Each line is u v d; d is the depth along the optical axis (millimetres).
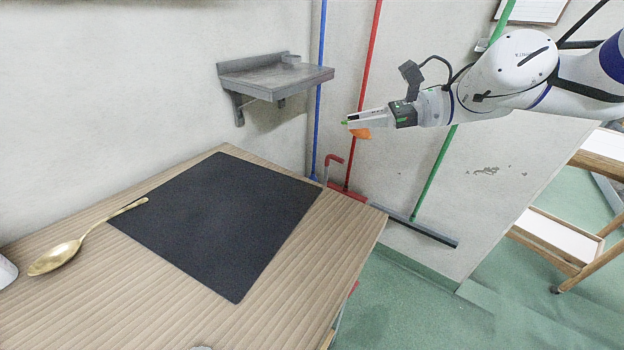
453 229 1152
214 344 365
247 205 610
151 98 625
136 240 508
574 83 366
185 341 366
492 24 732
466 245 1155
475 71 429
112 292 422
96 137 556
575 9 630
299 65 924
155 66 605
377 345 1120
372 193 1329
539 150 817
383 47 936
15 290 417
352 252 512
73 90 494
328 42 1051
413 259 1397
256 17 805
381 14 885
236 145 949
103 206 590
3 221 479
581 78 372
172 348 358
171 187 654
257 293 432
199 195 632
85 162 556
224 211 589
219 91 791
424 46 858
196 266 465
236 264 472
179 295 423
